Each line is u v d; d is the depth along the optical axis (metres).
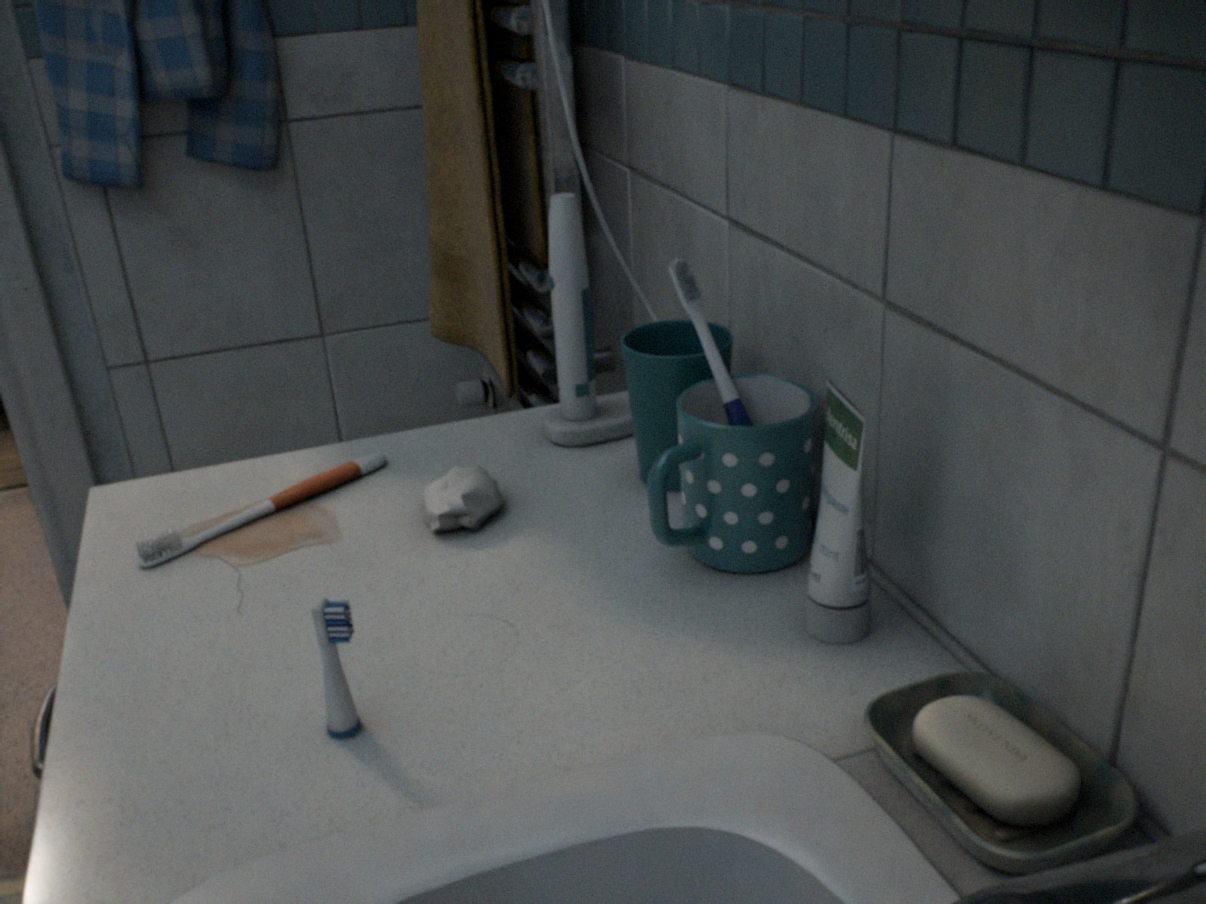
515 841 0.479
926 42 0.534
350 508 0.789
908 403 0.608
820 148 0.647
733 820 0.484
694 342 0.800
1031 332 0.500
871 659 0.601
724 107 0.759
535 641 0.633
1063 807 0.471
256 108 1.248
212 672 0.624
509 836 0.481
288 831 0.511
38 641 2.226
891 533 0.652
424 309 1.436
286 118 1.300
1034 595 0.534
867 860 0.458
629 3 0.889
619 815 0.489
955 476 0.578
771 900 0.480
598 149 1.031
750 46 0.706
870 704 0.533
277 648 0.641
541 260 1.068
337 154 1.330
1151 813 0.484
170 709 0.596
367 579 0.703
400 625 0.655
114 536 0.772
